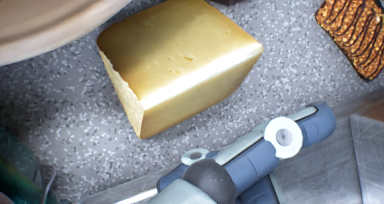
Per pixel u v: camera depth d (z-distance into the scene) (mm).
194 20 320
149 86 273
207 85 294
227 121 393
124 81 280
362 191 394
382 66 425
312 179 378
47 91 336
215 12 324
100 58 347
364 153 375
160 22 325
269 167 144
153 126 323
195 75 274
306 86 417
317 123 151
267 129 145
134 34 319
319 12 405
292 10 402
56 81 338
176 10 334
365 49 413
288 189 370
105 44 315
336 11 399
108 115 355
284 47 404
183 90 272
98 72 348
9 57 207
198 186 135
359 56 414
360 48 414
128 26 328
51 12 241
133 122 322
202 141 387
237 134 398
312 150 374
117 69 291
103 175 360
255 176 142
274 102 407
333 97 430
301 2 404
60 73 338
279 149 145
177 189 133
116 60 298
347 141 386
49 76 336
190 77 273
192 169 139
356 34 410
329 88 427
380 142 352
